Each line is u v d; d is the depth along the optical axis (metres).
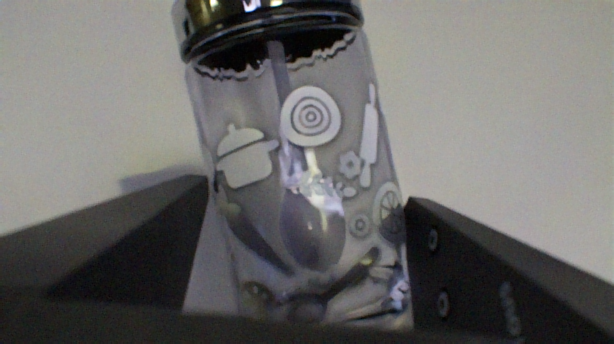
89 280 0.060
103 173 0.265
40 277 0.053
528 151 0.291
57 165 0.263
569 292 0.068
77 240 0.067
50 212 0.259
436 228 0.118
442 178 0.283
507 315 0.078
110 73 0.274
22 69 0.269
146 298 0.088
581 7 0.310
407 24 0.297
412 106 0.288
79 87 0.271
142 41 0.279
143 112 0.272
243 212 0.135
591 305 0.063
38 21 0.275
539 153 0.292
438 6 0.301
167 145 0.271
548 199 0.287
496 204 0.284
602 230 0.288
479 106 0.293
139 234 0.080
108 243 0.067
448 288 0.106
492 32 0.301
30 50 0.272
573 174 0.292
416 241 0.135
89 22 0.277
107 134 0.268
